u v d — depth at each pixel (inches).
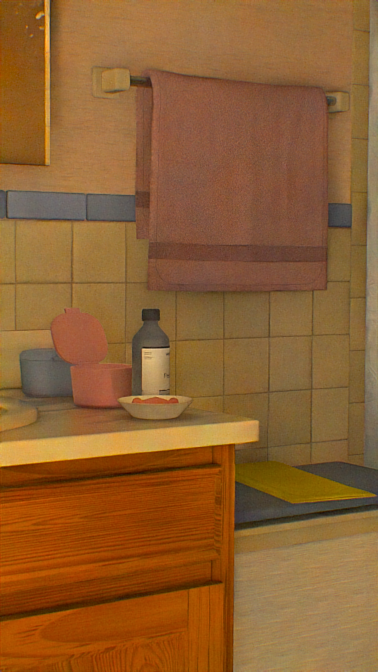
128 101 85.79
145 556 63.13
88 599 62.26
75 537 60.74
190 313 89.51
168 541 63.88
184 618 64.75
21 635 59.38
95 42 84.05
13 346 80.77
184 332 89.32
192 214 85.24
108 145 85.10
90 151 84.33
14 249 81.31
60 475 60.94
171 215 84.45
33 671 60.20
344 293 97.73
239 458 92.81
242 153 87.67
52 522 59.96
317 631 79.62
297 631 78.66
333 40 95.85
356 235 98.08
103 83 83.50
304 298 95.45
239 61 90.92
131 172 86.26
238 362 92.22
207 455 65.91
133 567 62.97
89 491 61.10
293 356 95.17
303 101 90.57
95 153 84.56
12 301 81.45
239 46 90.84
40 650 60.01
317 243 91.95
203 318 90.19
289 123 89.92
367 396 97.02
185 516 64.39
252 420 65.84
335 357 97.59
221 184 87.03
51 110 82.48
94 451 60.33
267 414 94.07
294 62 93.82
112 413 68.46
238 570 75.64
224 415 67.87
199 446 63.89
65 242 83.41
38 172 82.20
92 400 70.49
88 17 83.64
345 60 96.65
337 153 96.75
